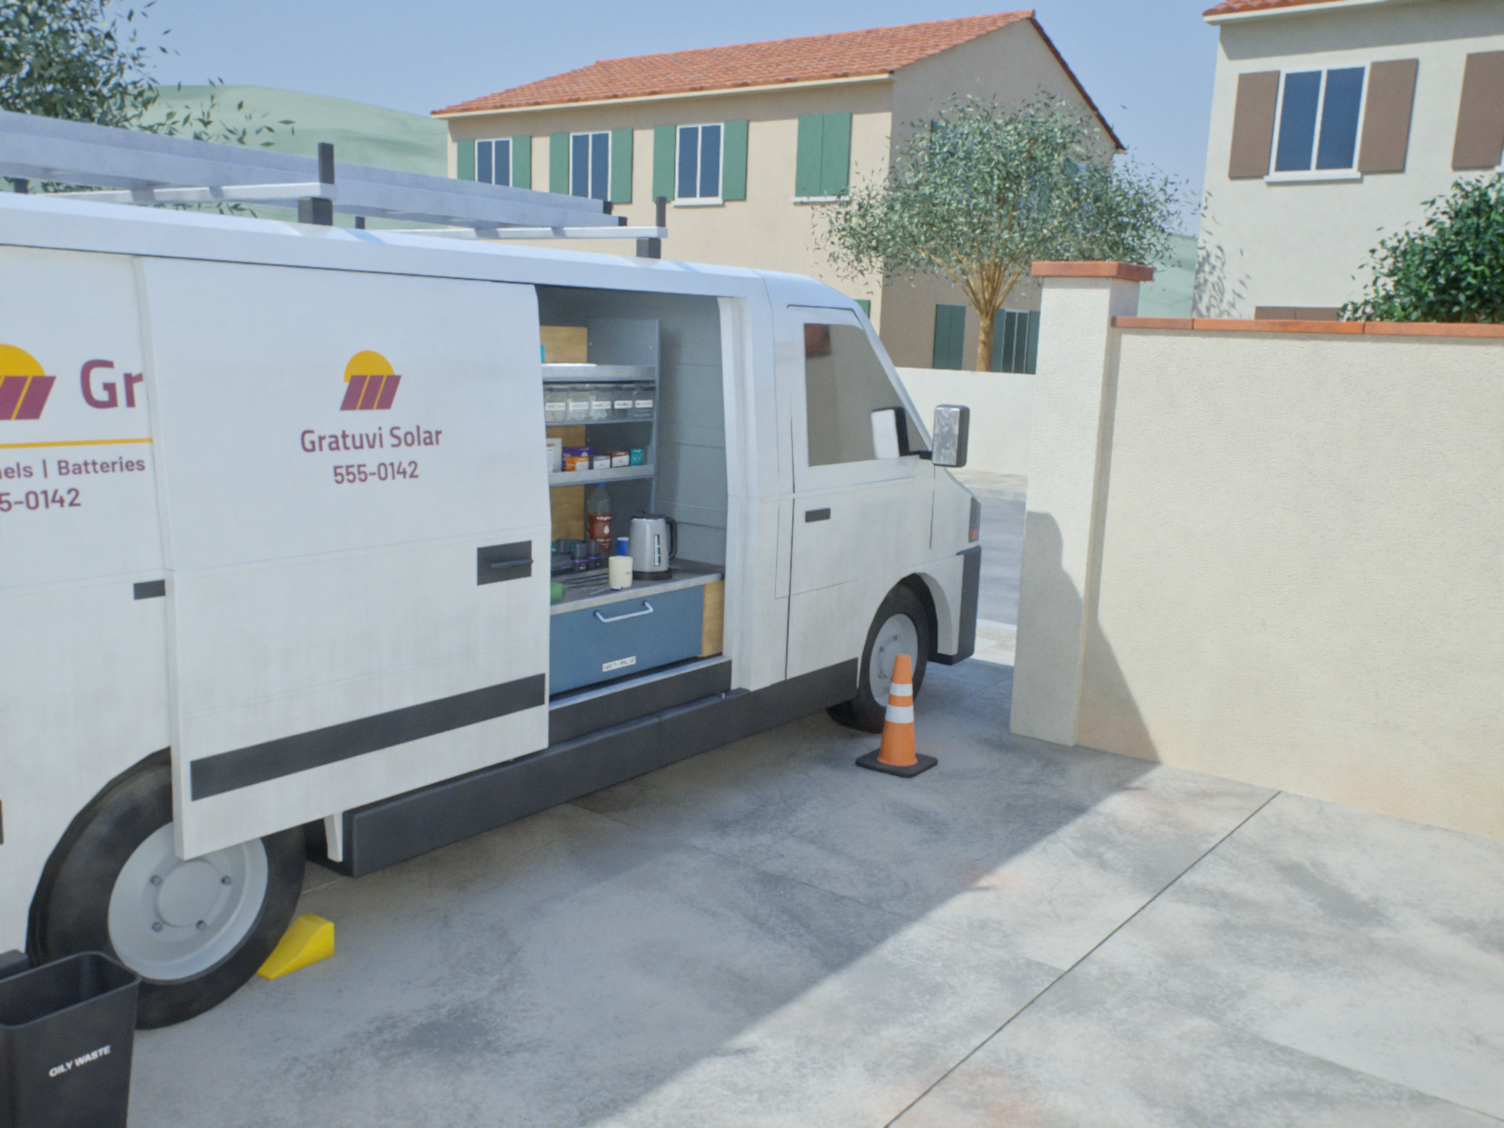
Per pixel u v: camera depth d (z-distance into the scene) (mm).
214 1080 3107
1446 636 4984
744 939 3904
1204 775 5559
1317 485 5189
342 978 3593
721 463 5014
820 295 5104
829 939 3925
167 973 3284
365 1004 3463
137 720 3088
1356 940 4073
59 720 2946
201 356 3089
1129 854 4670
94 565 2962
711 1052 3294
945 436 5593
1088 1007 3592
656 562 4707
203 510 3106
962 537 6163
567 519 5124
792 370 4941
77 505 2927
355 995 3507
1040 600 5871
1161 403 5512
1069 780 5424
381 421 3490
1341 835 4942
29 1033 2647
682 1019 3444
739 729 4901
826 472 5145
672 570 4921
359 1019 3390
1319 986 3771
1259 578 5360
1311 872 4582
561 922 3969
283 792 3369
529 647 3987
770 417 4843
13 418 2817
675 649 4743
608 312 5263
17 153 3290
